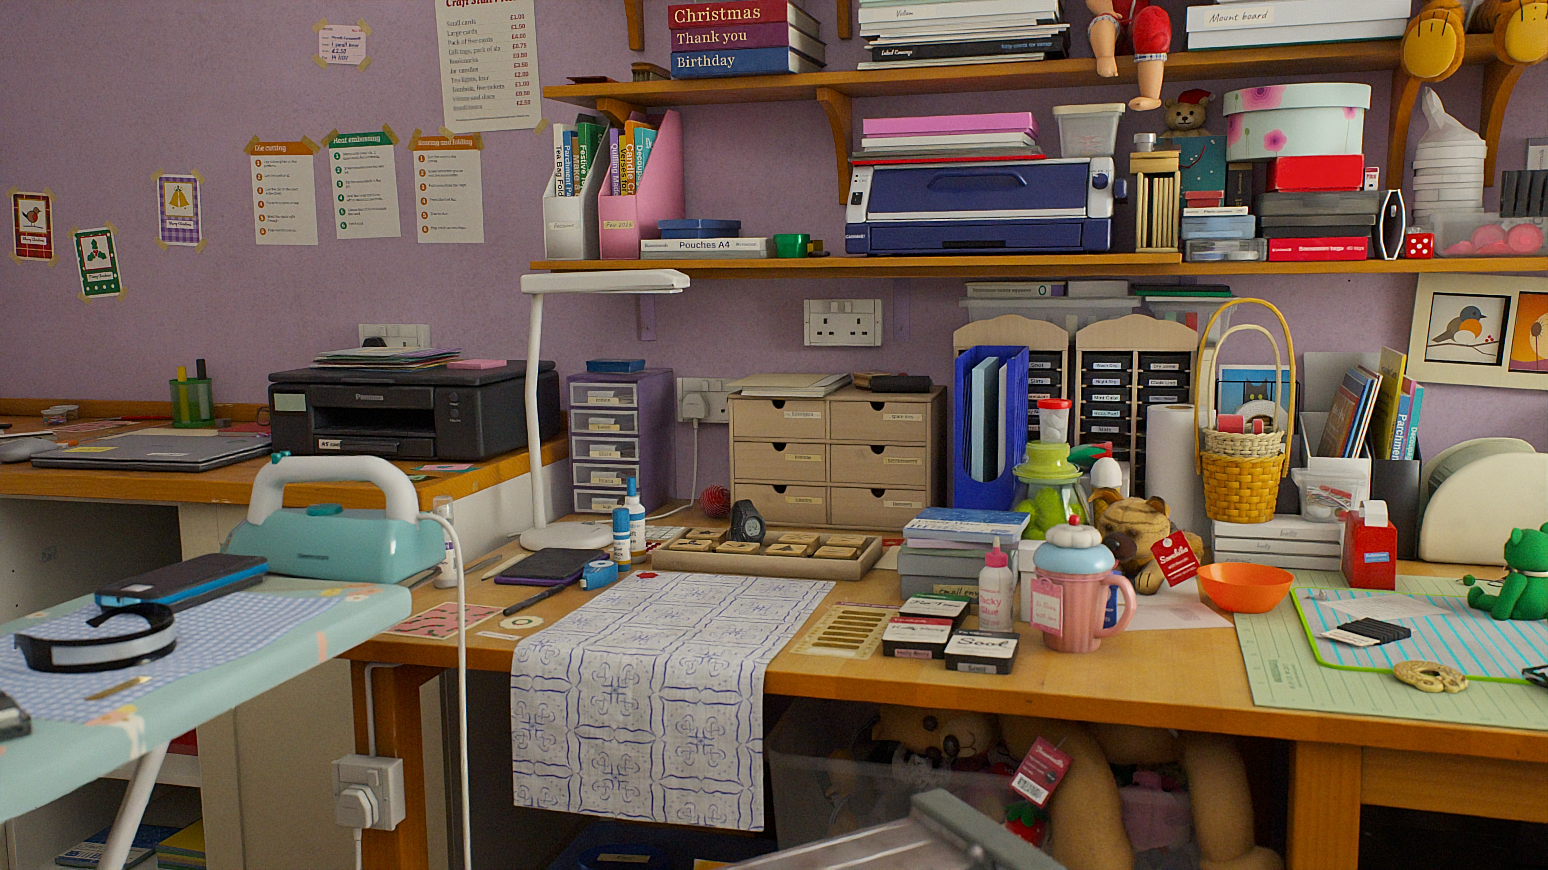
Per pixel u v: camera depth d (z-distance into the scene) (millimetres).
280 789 2170
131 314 2815
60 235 2834
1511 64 1812
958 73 2054
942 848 1054
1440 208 1984
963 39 2032
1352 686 1421
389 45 2556
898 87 2174
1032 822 1538
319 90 2612
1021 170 2025
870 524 2215
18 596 2345
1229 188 2082
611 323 2515
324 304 2682
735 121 2389
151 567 2651
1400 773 1361
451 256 2587
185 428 2676
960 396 1968
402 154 2583
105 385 2861
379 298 2645
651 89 2195
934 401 2191
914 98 2294
